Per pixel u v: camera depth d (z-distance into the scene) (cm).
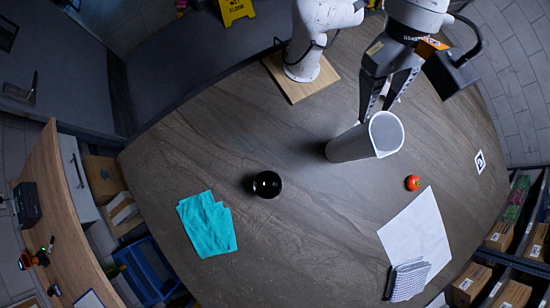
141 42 145.2
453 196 61.7
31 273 33.6
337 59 65.4
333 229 61.2
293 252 60.7
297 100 62.3
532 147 65.7
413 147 63.1
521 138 77.3
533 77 44.0
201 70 141.9
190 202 60.8
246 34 144.3
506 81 74.6
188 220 59.3
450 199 61.6
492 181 61.9
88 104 84.7
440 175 62.3
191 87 140.9
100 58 103.9
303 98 62.7
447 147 63.2
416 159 62.8
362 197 61.9
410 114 64.0
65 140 56.7
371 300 58.9
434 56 13.5
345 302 59.0
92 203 61.1
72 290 42.6
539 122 51.6
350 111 64.0
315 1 31.9
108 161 107.3
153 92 140.9
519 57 50.2
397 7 13.8
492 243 71.8
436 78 14.6
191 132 63.5
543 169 54.8
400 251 60.3
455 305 73.3
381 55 19.3
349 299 59.1
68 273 43.3
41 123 76.3
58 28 53.3
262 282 59.8
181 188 62.1
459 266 59.0
